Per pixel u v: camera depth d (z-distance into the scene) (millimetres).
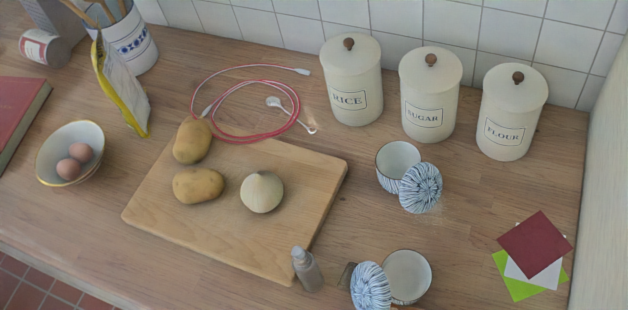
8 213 888
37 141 991
